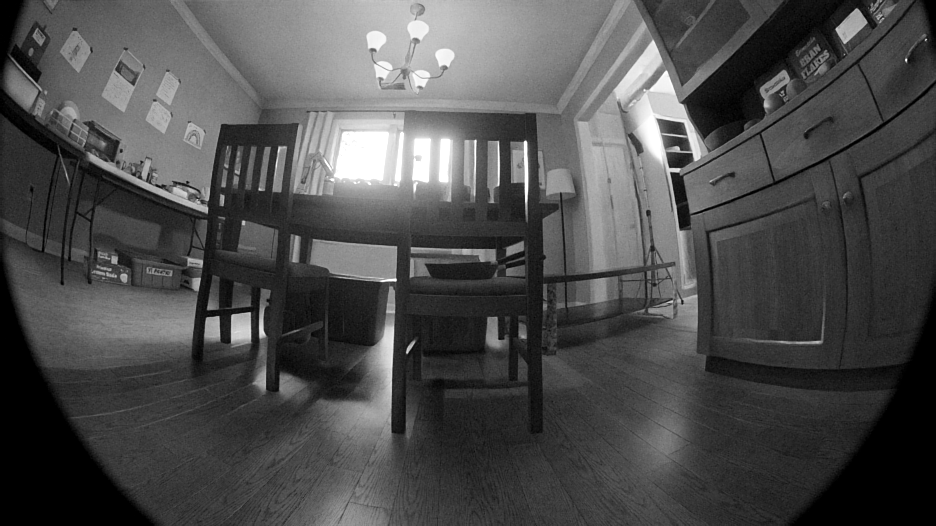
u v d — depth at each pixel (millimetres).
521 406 719
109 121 931
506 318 1825
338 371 909
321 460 339
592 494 259
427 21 2270
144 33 1134
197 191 1873
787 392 264
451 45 2565
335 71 2844
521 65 2825
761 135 567
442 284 778
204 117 2181
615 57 2168
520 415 657
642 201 3154
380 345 1397
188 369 459
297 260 2612
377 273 2725
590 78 2681
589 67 2675
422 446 480
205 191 2099
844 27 214
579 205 2919
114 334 313
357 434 488
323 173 3040
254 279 765
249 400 476
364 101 3387
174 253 1689
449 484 335
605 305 1855
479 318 1443
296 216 1066
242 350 817
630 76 2849
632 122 3394
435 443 499
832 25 344
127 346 322
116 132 1022
